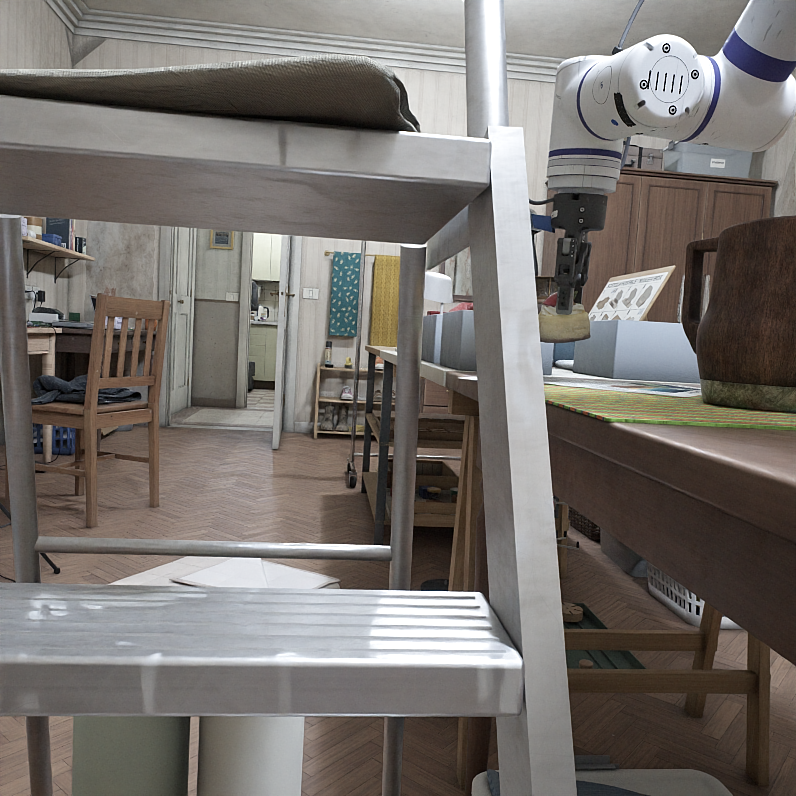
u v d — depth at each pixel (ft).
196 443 15.914
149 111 1.079
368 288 18.436
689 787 3.498
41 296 15.623
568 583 7.966
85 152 1.077
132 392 10.306
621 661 6.017
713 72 2.772
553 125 3.230
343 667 0.907
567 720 0.941
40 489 10.846
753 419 1.851
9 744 4.373
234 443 16.224
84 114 1.069
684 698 5.464
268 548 2.274
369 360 11.722
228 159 1.097
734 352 2.168
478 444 3.744
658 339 4.112
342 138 1.111
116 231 17.666
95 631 0.938
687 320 2.496
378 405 18.741
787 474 1.046
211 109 1.081
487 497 1.170
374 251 18.365
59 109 1.065
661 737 4.891
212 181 1.219
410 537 2.285
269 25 16.979
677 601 7.144
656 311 17.114
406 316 1.994
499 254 1.116
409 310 1.986
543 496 1.019
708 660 5.073
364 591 1.143
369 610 1.065
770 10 2.591
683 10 15.027
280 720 1.838
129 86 1.035
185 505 10.400
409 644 0.964
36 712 0.872
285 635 0.962
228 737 1.811
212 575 6.629
